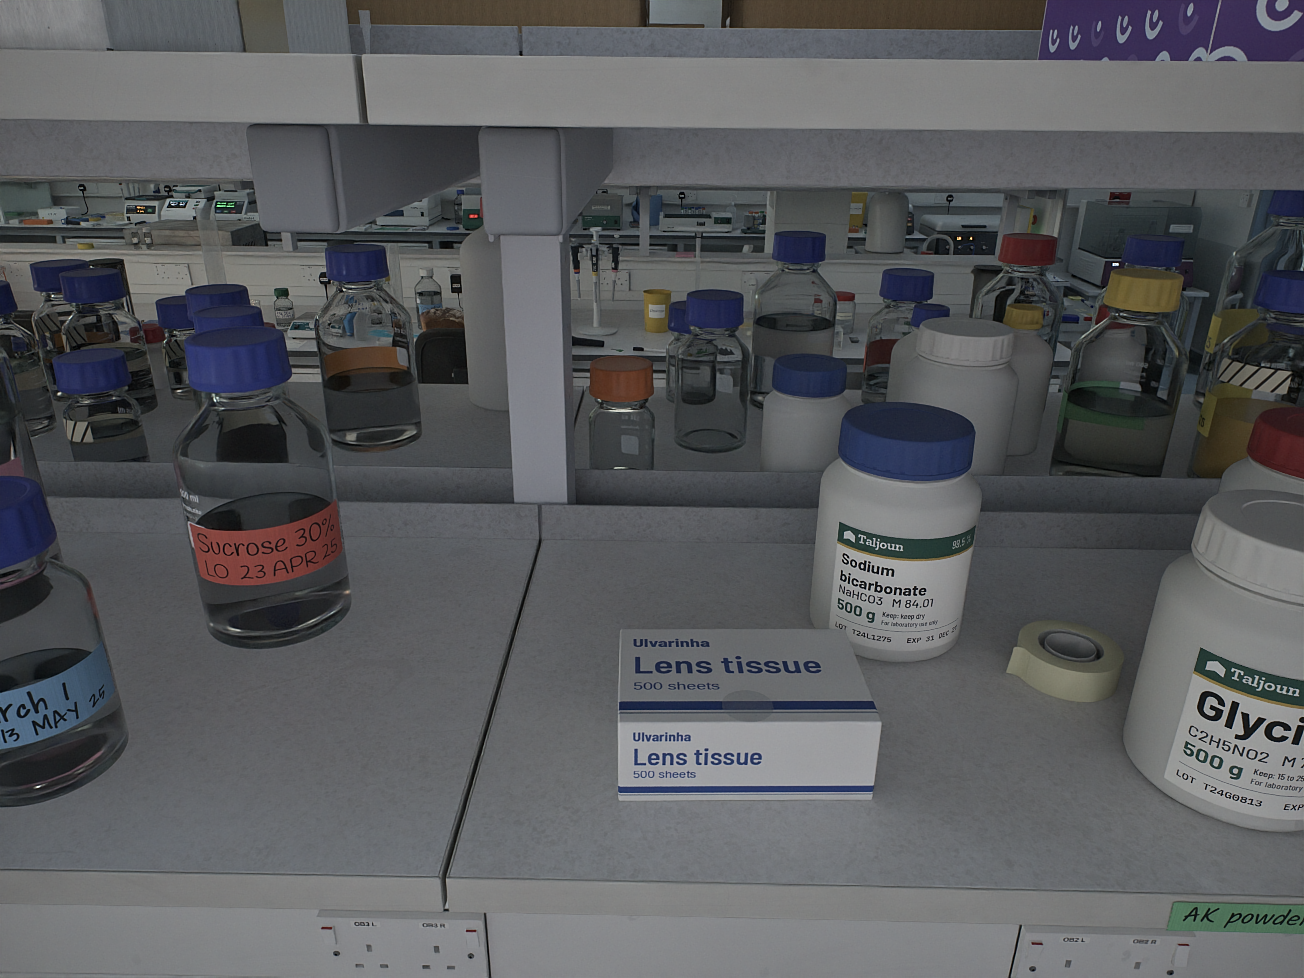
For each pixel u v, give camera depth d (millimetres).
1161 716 431
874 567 515
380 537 685
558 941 828
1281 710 390
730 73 265
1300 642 380
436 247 6153
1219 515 408
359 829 413
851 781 428
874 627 529
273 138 311
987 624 579
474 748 465
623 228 6350
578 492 747
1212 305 6353
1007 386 726
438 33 554
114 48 300
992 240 6116
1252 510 415
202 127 603
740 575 636
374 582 622
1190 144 596
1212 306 6353
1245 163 600
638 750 419
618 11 626
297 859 397
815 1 630
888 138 598
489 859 397
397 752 461
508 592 611
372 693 507
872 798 434
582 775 447
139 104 271
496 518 679
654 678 445
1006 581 632
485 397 958
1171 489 737
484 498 751
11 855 398
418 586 617
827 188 3753
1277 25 315
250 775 445
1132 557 667
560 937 826
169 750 462
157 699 500
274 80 268
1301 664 381
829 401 742
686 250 6819
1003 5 629
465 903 392
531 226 321
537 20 629
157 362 1013
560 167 315
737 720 415
